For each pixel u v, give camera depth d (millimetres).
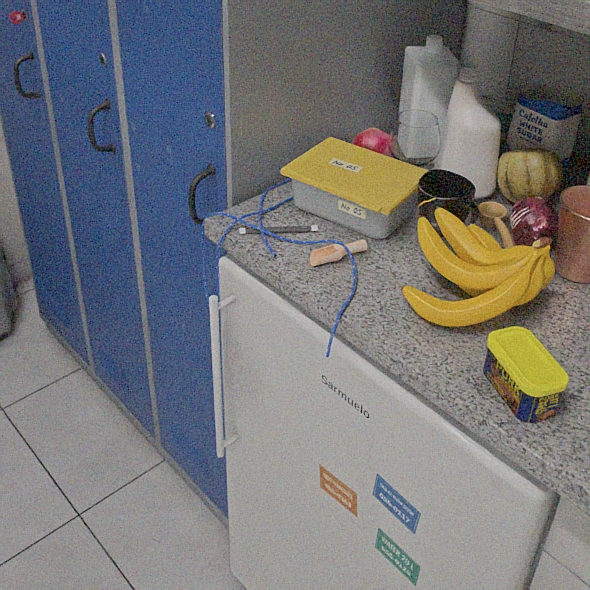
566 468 725
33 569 1547
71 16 1331
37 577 1533
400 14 1225
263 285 1045
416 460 894
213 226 1074
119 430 1869
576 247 948
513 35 1291
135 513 1669
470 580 894
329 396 993
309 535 1180
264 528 1304
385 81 1270
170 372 1544
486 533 840
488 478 805
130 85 1249
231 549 1461
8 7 1541
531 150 1138
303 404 1053
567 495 725
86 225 1621
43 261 1945
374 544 1036
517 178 1091
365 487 1003
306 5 1071
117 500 1696
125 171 1382
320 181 1057
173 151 1214
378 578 1061
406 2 1223
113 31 1231
